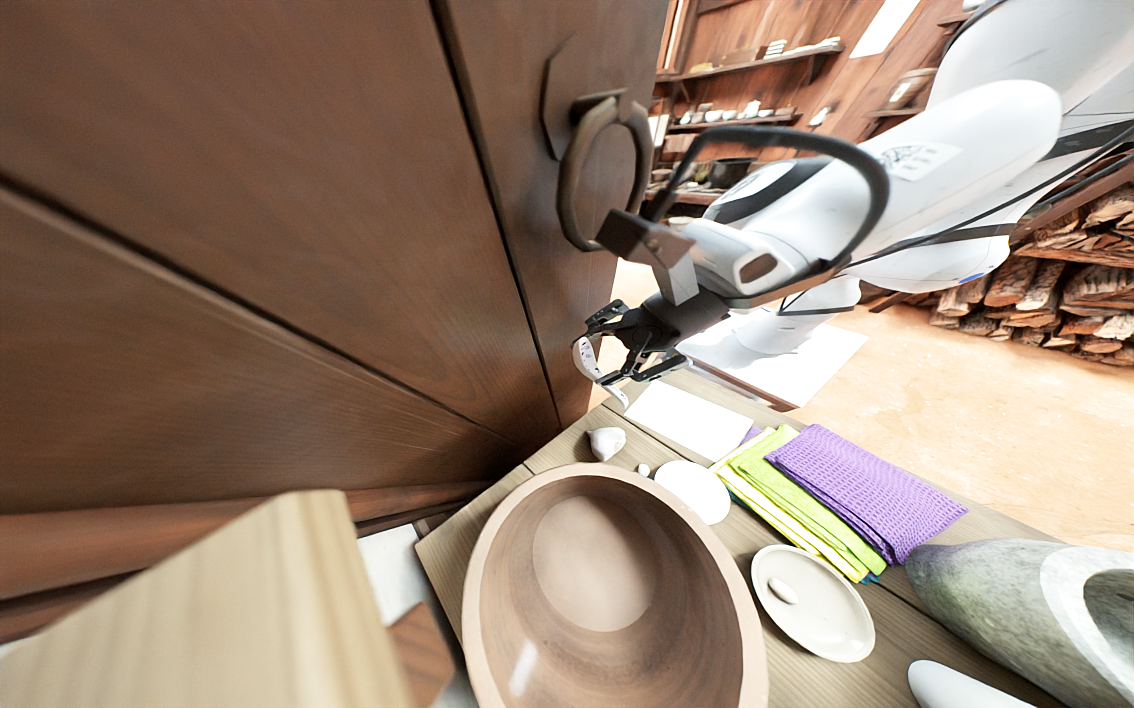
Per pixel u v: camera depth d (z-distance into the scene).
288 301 0.113
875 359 1.095
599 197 0.195
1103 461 0.743
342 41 0.077
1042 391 0.918
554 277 0.229
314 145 0.087
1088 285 0.921
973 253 0.322
